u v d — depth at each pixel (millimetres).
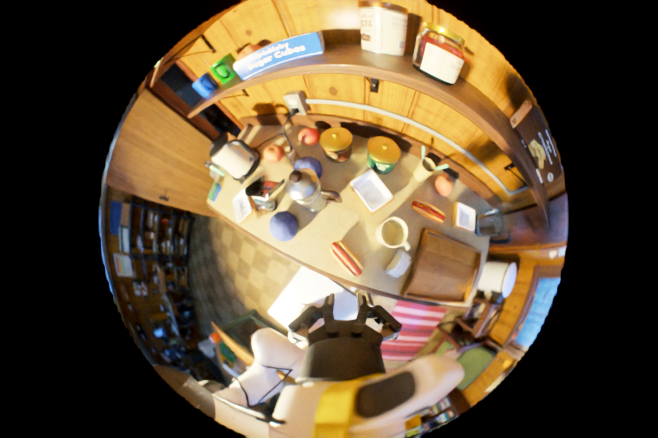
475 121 78
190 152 789
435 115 253
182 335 843
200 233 1658
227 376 497
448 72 53
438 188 406
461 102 71
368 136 491
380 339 102
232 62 120
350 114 425
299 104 388
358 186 458
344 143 414
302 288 598
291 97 353
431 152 396
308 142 481
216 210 563
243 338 1292
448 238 381
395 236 436
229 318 1370
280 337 268
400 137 414
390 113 334
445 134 294
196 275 1572
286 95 344
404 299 402
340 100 362
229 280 1453
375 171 471
